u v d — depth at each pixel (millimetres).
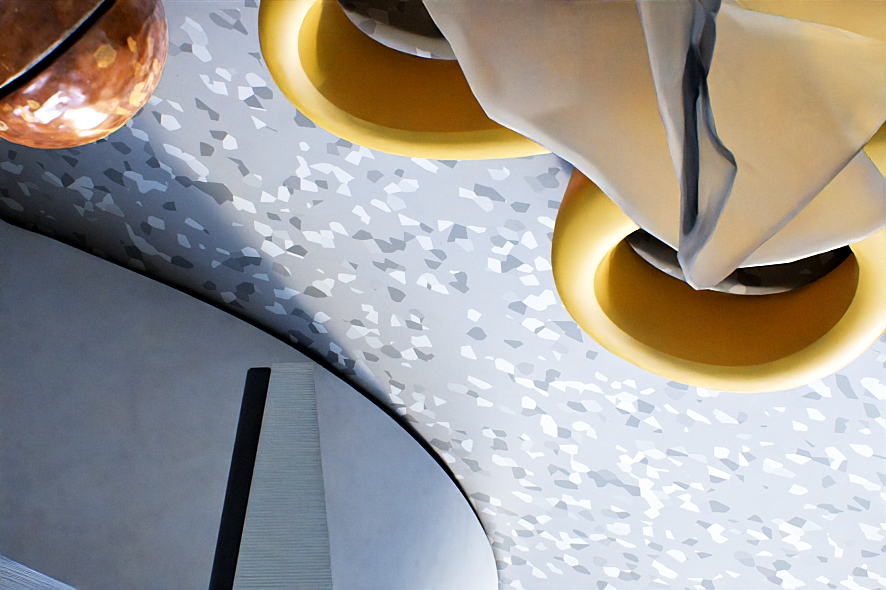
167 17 268
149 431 301
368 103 250
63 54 245
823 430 289
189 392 305
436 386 311
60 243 311
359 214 286
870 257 240
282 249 298
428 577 321
